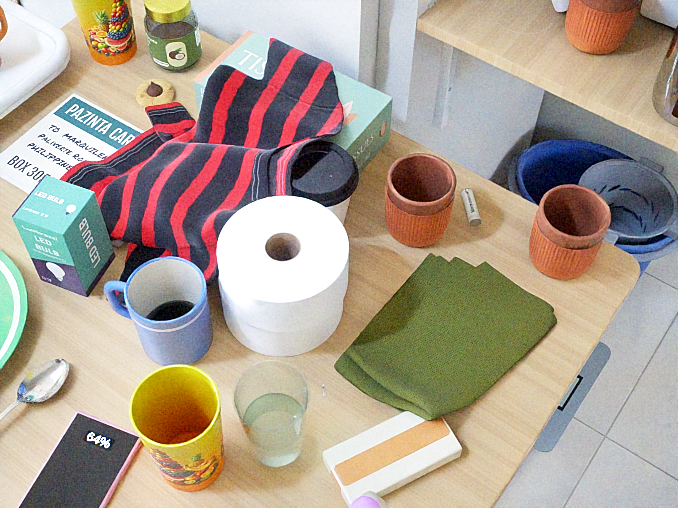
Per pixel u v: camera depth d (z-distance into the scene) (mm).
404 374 943
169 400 857
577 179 1905
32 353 966
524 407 937
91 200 945
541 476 1670
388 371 940
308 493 880
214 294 1014
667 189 1737
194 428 908
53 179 955
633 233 1832
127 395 939
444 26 1104
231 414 928
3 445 904
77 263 960
